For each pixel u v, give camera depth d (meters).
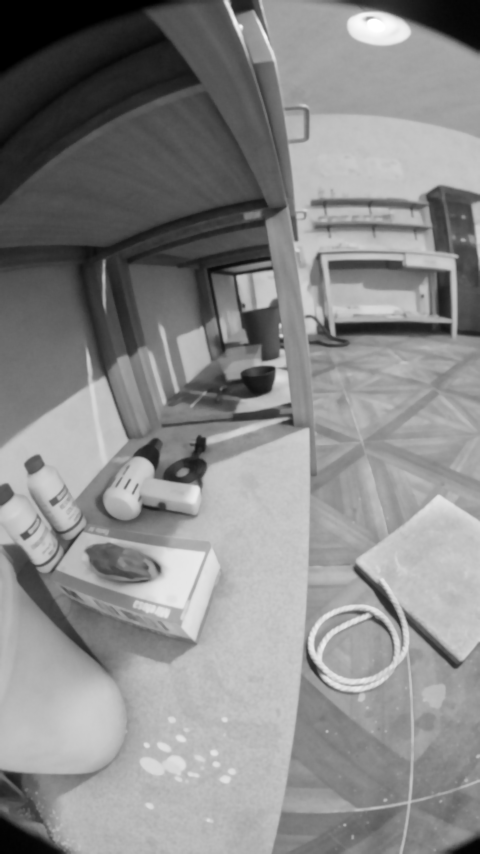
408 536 0.518
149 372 0.853
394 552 0.494
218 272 1.614
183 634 0.264
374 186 1.934
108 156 0.161
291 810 0.130
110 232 0.418
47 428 0.526
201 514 0.487
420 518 0.550
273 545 0.404
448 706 0.217
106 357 0.691
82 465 0.639
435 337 2.270
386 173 1.801
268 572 0.363
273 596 0.328
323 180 2.010
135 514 0.479
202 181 0.305
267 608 0.313
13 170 0.110
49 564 0.378
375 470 0.760
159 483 0.510
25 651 0.108
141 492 0.488
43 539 0.372
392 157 1.654
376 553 0.503
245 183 0.341
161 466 0.651
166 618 0.248
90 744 0.112
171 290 1.128
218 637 0.284
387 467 0.761
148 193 0.299
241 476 0.570
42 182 0.148
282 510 0.467
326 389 1.354
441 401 1.068
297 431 0.695
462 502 0.576
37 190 0.157
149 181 0.259
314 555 0.555
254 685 0.226
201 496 0.532
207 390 1.084
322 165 1.901
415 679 0.281
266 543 0.410
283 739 0.165
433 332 2.503
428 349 1.867
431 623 0.343
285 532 0.423
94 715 0.138
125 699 0.206
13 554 0.391
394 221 2.029
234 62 0.053
